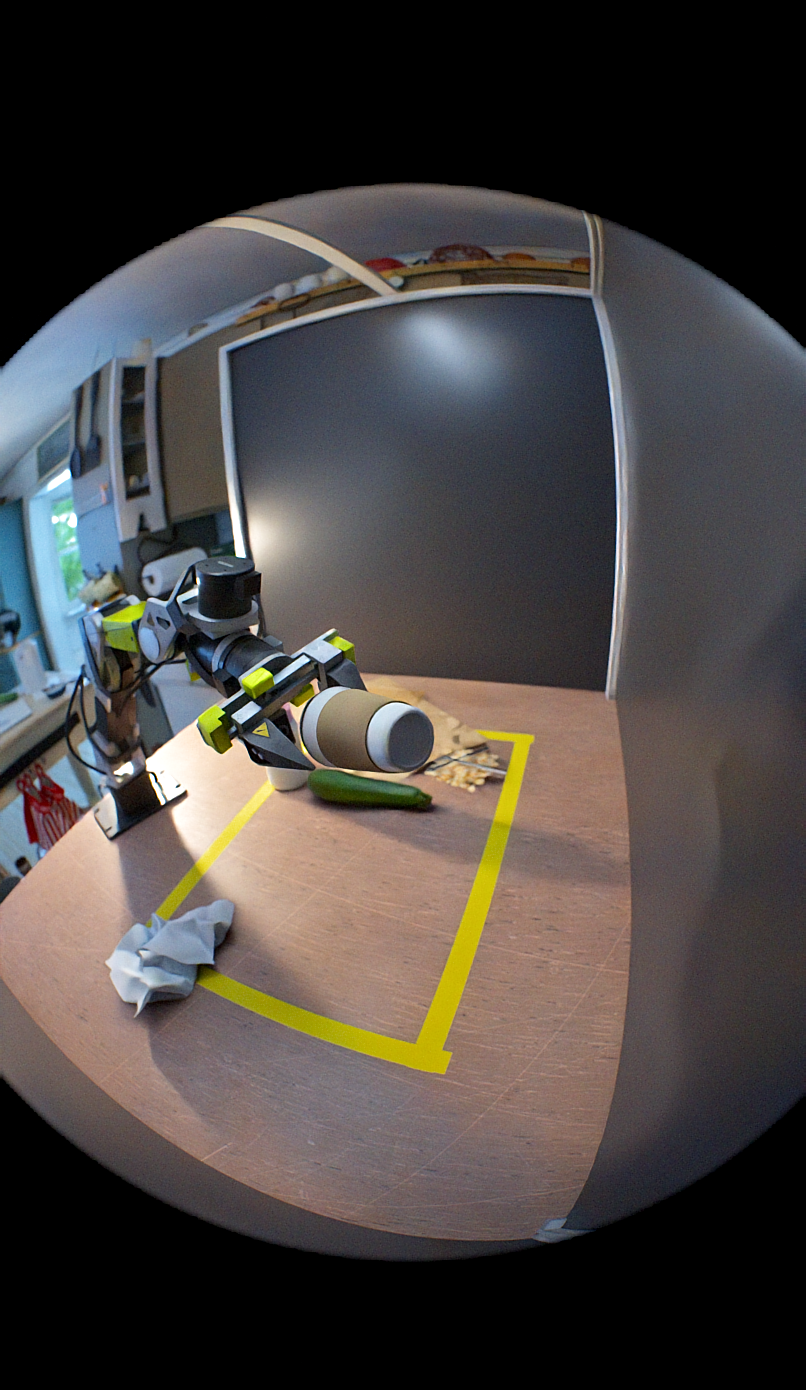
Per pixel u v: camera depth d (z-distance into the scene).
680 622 0.416
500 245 0.836
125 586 1.481
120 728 0.632
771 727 0.195
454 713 0.963
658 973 0.312
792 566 0.160
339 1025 0.399
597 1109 0.276
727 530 0.255
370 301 0.658
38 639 2.799
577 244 0.675
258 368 0.822
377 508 0.951
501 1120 0.287
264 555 1.093
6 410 0.957
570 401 0.703
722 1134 0.077
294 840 0.660
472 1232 0.149
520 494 0.844
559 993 0.411
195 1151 0.228
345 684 0.401
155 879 0.586
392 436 0.853
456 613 1.023
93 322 0.710
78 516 1.383
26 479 2.117
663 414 0.376
